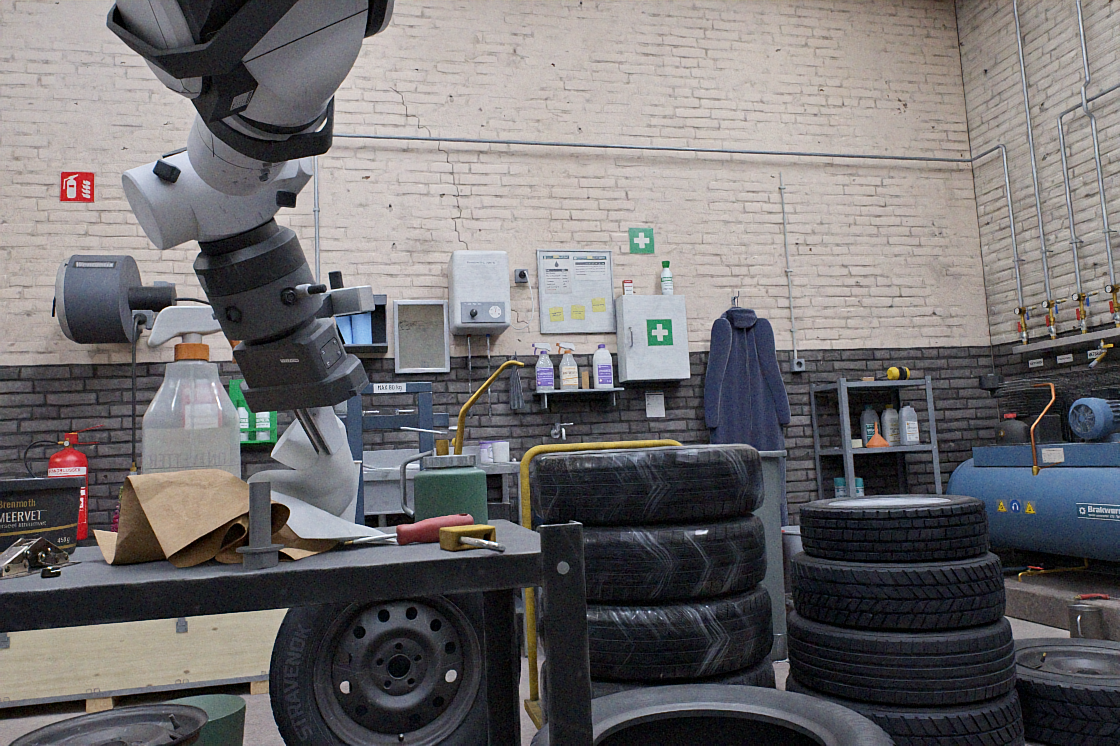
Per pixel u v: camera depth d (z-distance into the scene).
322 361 0.704
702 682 1.925
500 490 4.217
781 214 4.776
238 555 0.691
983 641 2.104
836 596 2.224
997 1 4.883
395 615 2.079
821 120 4.907
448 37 4.436
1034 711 2.343
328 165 4.210
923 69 5.117
